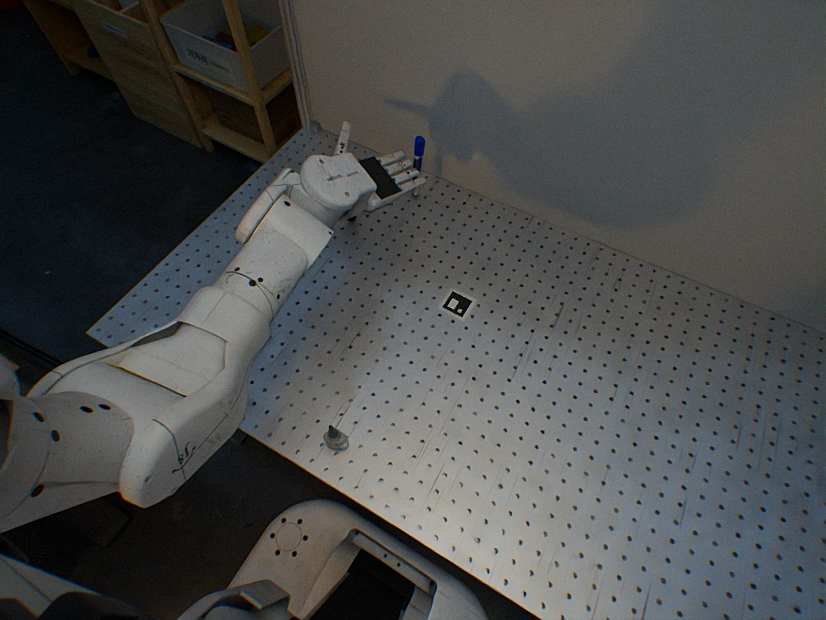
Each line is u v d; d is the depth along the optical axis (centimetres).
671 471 64.7
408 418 67.6
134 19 159.8
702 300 79.5
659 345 74.8
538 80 67.8
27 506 27.4
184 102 181.4
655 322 77.1
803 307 74.9
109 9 162.5
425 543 59.3
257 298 48.6
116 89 222.4
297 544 90.7
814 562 59.4
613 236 82.8
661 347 74.7
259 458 135.4
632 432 67.4
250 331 47.0
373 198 68.5
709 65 56.0
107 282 165.8
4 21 248.8
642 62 59.3
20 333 154.7
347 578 69.4
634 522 61.5
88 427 31.7
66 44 217.7
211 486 131.2
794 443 67.2
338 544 81.8
